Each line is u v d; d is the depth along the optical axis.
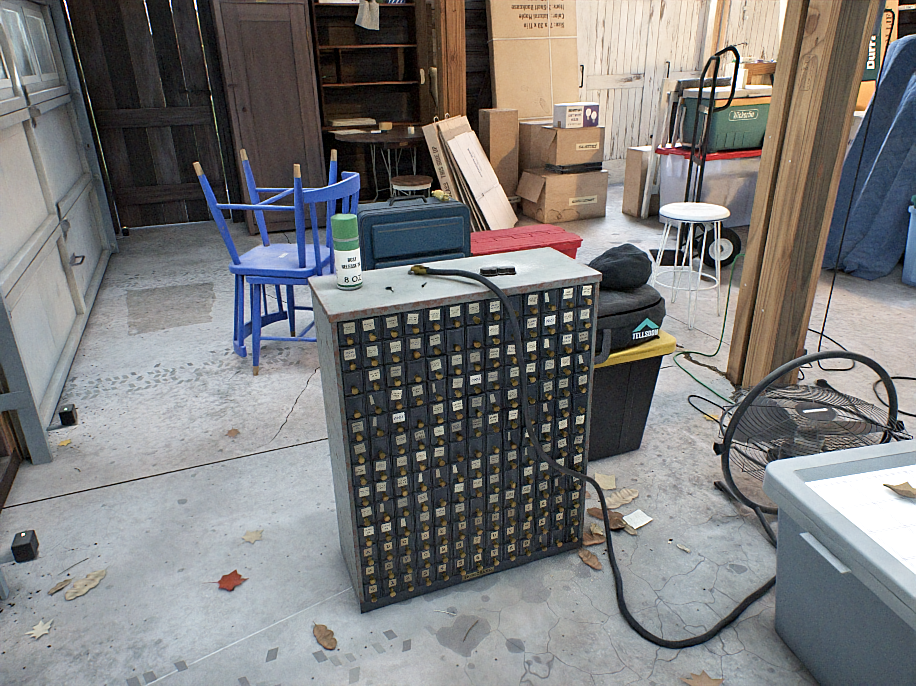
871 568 1.179
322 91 5.215
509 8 5.540
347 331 1.357
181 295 3.887
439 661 1.516
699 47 6.484
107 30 4.877
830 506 1.313
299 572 1.785
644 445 2.317
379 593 1.644
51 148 3.587
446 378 1.485
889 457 1.471
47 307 2.919
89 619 1.659
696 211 3.155
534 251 1.709
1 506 2.064
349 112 5.656
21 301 2.565
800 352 2.644
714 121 4.709
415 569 1.661
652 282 3.378
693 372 2.829
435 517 1.620
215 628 1.620
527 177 5.422
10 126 2.875
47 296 2.952
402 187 4.607
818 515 1.292
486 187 4.991
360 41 5.486
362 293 1.435
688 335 3.192
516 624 1.608
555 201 5.271
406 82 5.422
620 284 2.095
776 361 2.614
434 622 1.619
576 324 1.562
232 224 5.505
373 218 3.026
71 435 2.465
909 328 3.214
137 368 2.982
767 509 1.924
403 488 1.553
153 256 4.657
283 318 3.227
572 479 1.743
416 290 1.446
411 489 1.563
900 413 2.487
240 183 5.190
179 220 5.510
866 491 1.389
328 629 1.607
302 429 2.463
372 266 3.108
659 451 2.281
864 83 5.170
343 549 1.792
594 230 5.083
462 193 4.782
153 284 4.082
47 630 1.627
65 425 2.300
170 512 2.034
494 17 5.513
